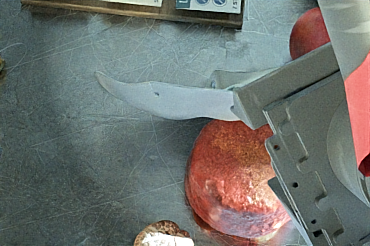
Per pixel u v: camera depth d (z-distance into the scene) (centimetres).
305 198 40.5
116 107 71.9
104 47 74.6
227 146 65.0
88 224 66.5
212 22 76.7
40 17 75.1
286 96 41.7
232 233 66.1
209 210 64.9
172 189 69.0
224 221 65.0
